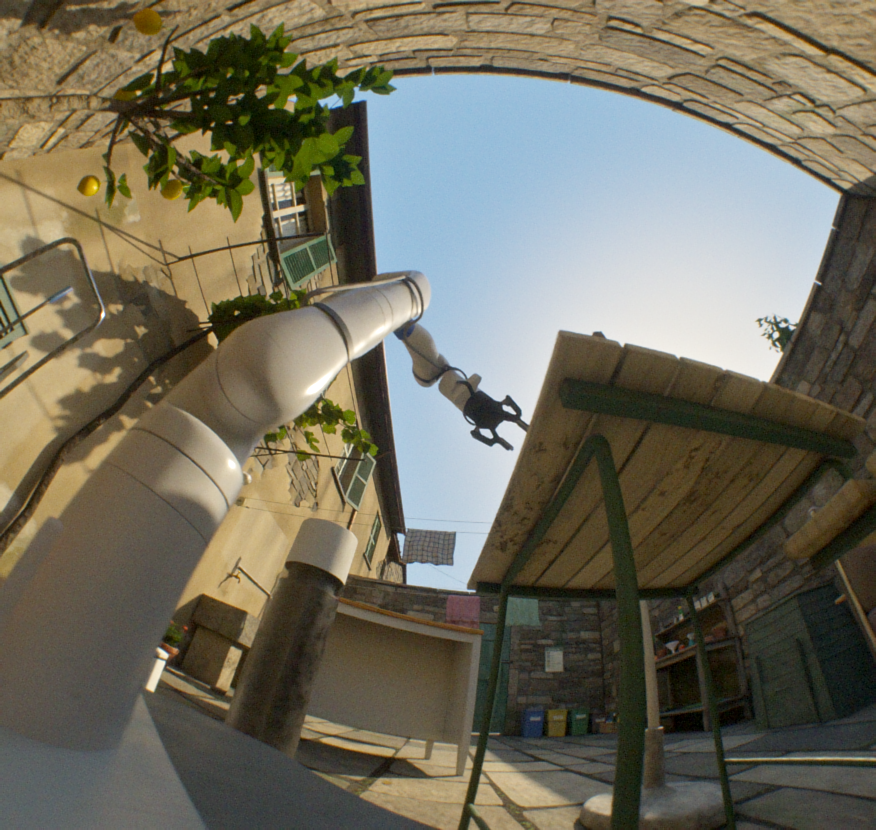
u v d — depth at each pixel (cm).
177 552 13.8
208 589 248.6
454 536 265.4
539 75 109.2
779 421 31.0
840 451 28.0
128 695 8.0
